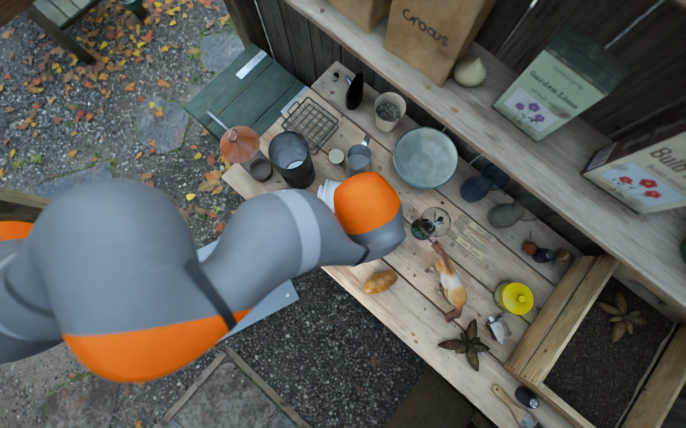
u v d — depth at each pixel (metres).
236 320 0.365
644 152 0.438
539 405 0.827
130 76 1.955
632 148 0.459
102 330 0.273
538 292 0.885
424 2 0.467
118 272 0.276
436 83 0.586
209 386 1.606
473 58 0.548
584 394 0.766
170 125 1.885
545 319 0.821
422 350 0.850
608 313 0.804
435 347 0.852
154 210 0.313
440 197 0.935
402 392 1.621
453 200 0.935
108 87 1.937
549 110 0.492
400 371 1.641
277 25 1.213
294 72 1.464
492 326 0.837
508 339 0.859
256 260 0.376
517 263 0.900
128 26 2.016
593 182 0.546
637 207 0.528
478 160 0.982
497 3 0.560
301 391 1.609
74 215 0.277
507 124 0.572
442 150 0.937
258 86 1.263
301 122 0.928
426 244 0.907
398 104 0.913
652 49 0.456
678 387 0.697
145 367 0.297
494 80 0.589
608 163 0.493
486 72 0.556
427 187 0.872
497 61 0.597
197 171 1.833
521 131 0.568
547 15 0.519
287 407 1.591
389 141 0.969
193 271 0.324
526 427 0.803
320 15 0.612
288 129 0.971
